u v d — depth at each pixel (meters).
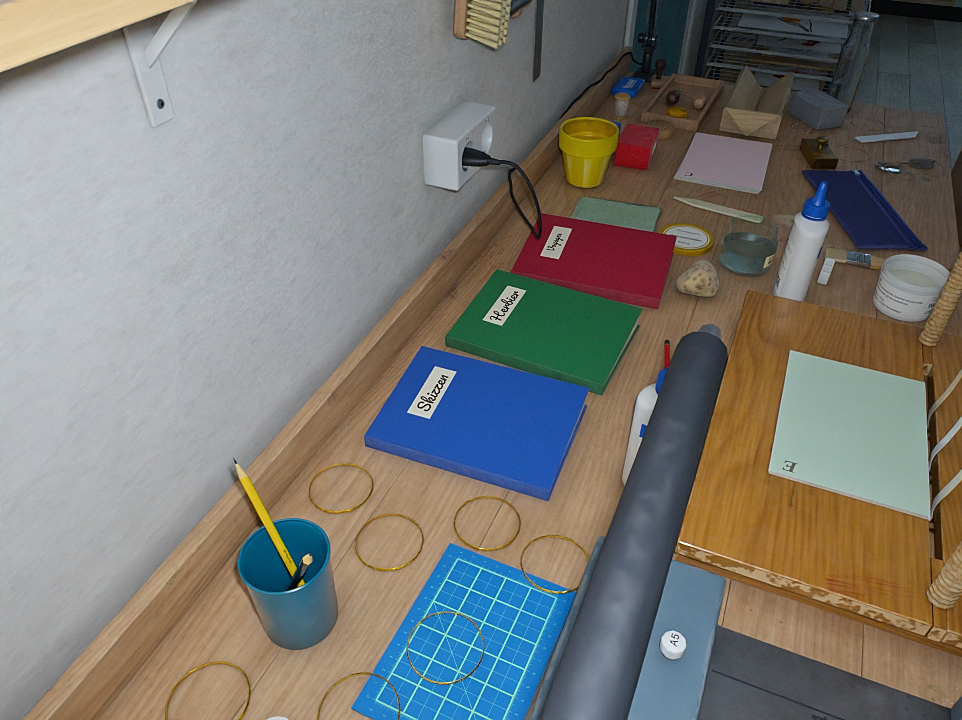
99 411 0.565
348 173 0.805
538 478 0.776
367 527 0.750
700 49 2.802
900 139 1.480
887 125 1.534
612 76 1.641
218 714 0.606
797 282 1.005
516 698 0.613
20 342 0.487
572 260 1.094
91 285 0.528
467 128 0.959
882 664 0.639
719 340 0.397
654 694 0.495
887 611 0.632
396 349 0.953
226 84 0.600
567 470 0.809
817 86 2.826
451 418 0.839
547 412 0.841
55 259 0.495
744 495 0.728
